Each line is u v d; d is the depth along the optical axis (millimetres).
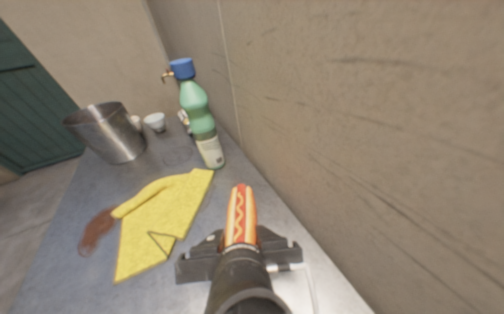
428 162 112
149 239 319
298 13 156
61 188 1744
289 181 316
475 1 74
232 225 278
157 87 2023
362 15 113
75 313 248
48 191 1732
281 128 266
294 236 296
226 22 292
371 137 140
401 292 177
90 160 550
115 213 357
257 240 249
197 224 334
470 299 121
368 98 130
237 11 247
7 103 1614
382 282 197
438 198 115
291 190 323
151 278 272
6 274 1142
